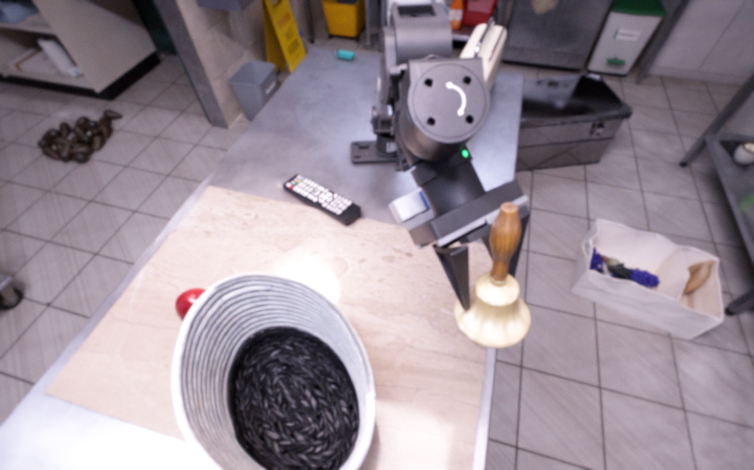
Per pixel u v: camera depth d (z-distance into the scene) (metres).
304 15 3.077
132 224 1.949
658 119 2.443
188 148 2.323
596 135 1.973
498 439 1.316
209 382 0.478
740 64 2.571
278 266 0.697
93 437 0.527
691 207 1.971
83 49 2.392
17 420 0.542
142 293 0.665
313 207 0.791
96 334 0.619
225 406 0.495
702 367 1.461
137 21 2.710
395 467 0.498
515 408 1.378
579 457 1.280
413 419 0.533
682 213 1.946
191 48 2.018
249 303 0.526
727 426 1.332
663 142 2.299
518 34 2.642
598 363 1.477
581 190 2.057
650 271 1.727
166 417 0.539
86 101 2.659
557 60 2.725
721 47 2.525
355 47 3.102
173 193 2.084
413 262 0.698
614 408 1.374
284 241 0.733
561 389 1.417
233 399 0.531
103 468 0.504
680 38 2.549
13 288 1.635
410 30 0.322
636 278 1.594
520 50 2.741
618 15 2.460
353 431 0.521
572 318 1.594
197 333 0.471
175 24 1.928
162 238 0.745
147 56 2.851
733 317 1.587
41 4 2.121
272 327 0.576
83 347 0.605
